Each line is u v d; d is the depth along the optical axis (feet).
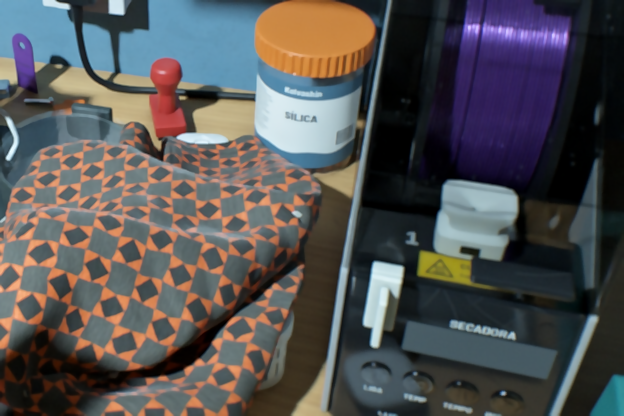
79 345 1.625
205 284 1.678
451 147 1.546
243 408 1.606
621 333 1.831
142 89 2.659
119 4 2.505
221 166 2.255
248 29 2.534
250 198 1.851
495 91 1.468
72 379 1.612
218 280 1.689
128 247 1.664
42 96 2.707
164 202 1.874
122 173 1.988
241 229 1.815
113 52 2.749
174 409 1.562
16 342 1.547
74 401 1.546
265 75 2.210
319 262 2.065
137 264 1.654
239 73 2.631
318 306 1.959
